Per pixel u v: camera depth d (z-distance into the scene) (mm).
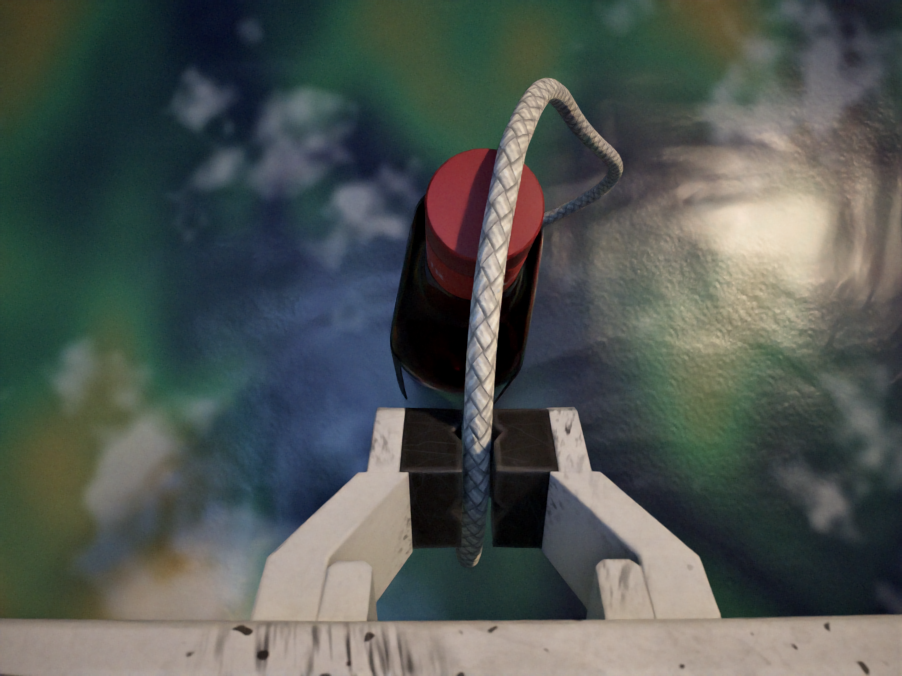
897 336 292
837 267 296
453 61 308
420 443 106
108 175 295
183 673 65
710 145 305
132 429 277
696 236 297
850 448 283
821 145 306
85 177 295
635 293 292
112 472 274
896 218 301
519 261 119
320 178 297
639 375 286
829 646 68
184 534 270
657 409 284
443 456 104
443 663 66
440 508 106
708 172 302
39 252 288
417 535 109
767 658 67
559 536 104
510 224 105
